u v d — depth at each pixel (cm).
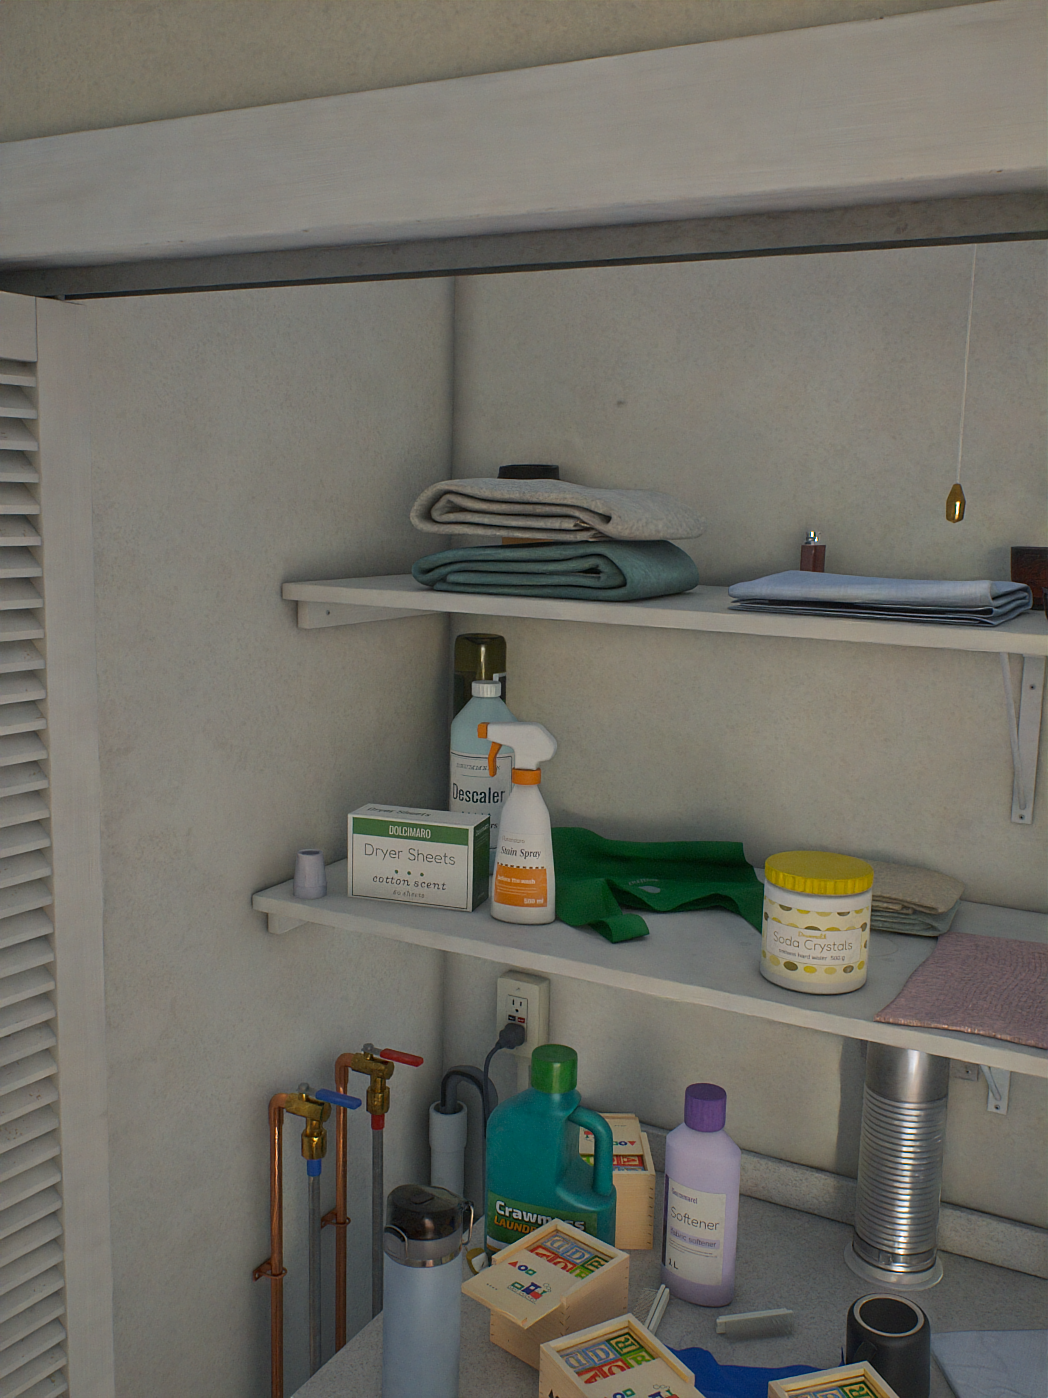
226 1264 163.8
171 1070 151.5
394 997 193.1
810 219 79.1
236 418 151.0
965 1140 170.1
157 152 93.5
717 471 174.7
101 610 135.5
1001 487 158.3
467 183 82.4
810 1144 180.2
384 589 154.2
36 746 112.0
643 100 76.4
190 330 143.2
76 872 116.1
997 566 159.6
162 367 140.0
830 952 131.8
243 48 91.3
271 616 159.8
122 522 136.9
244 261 99.0
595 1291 145.9
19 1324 116.7
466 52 83.4
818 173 72.3
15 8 100.7
